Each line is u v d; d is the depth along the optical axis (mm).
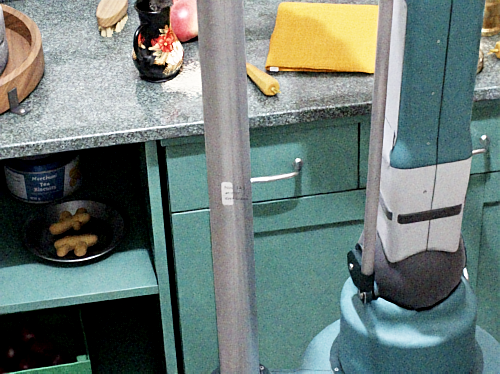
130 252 2761
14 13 2669
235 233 1646
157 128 2424
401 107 1531
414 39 1462
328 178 2582
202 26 1493
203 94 1551
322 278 2730
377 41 1401
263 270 2692
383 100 1449
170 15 2505
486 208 2699
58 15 2791
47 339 3040
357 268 1706
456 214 1645
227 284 1693
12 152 2400
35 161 2870
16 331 3073
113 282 2683
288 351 2826
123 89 2535
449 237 1671
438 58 1483
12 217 2876
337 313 2789
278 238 2653
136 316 3179
